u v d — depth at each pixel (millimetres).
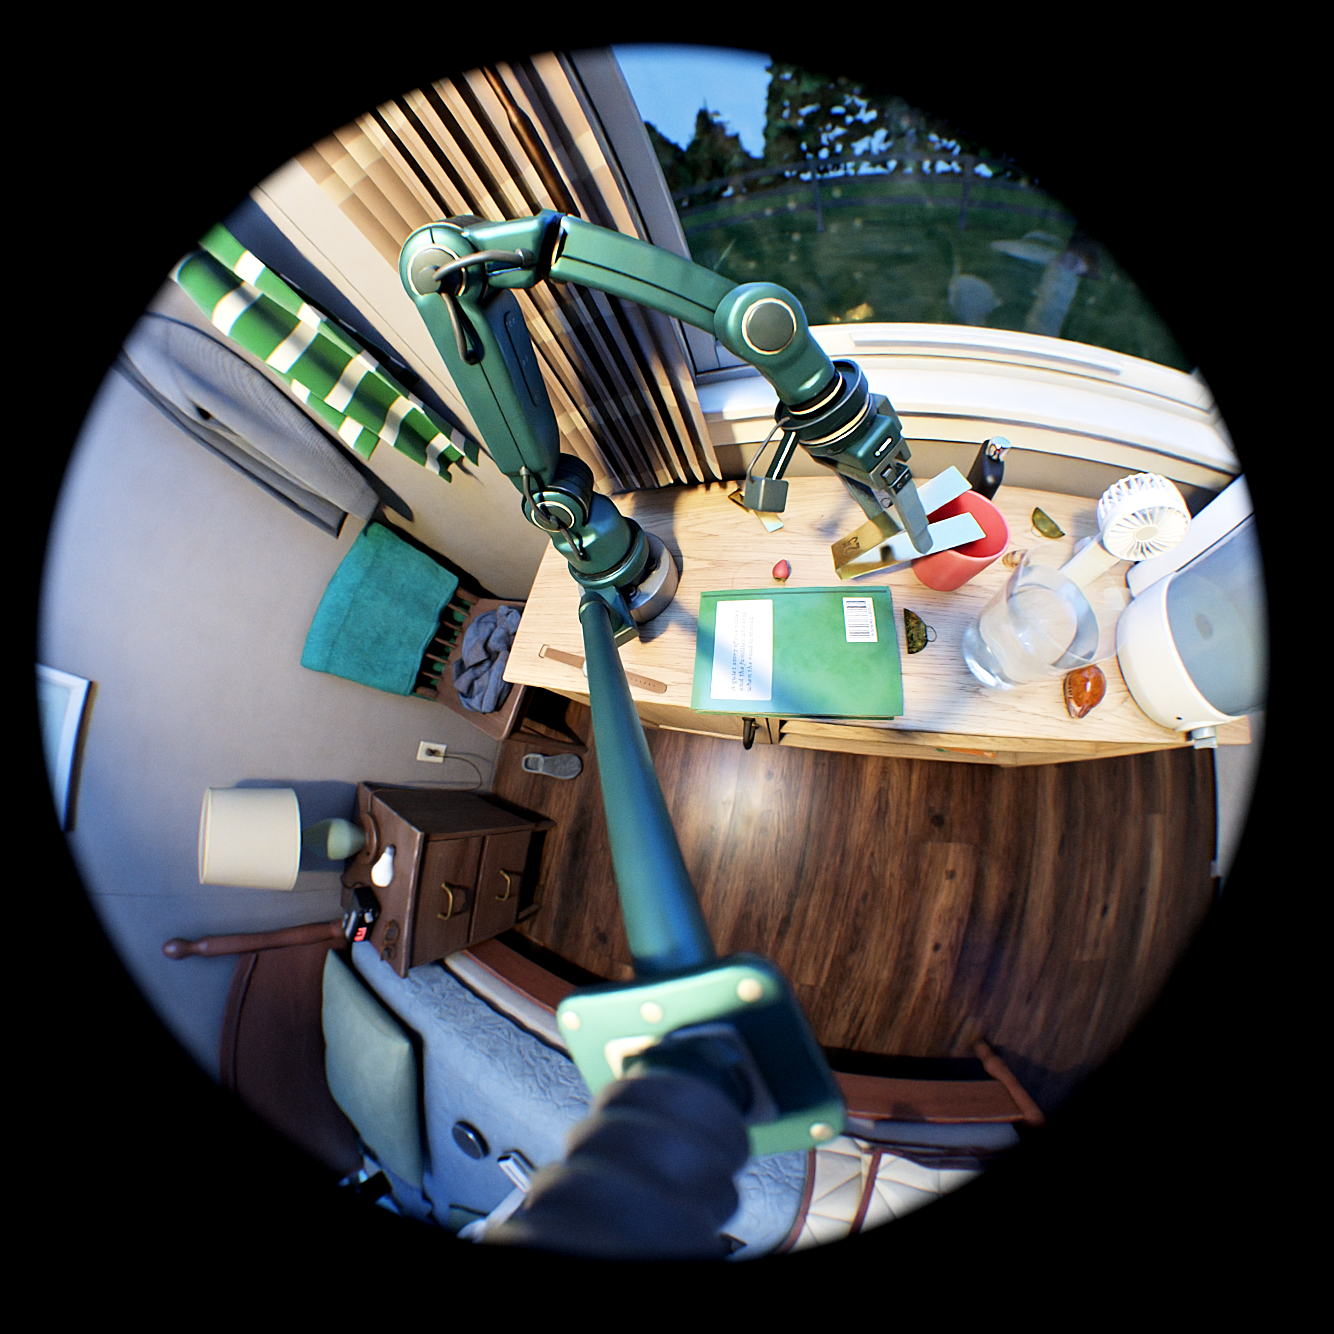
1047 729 242
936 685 314
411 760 999
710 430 431
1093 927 395
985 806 699
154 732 312
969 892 632
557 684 501
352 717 807
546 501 299
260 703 559
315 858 650
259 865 373
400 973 524
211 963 294
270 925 476
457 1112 346
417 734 1024
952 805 744
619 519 375
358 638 752
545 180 102
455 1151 291
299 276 175
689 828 1016
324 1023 415
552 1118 324
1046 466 282
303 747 663
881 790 846
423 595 912
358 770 817
